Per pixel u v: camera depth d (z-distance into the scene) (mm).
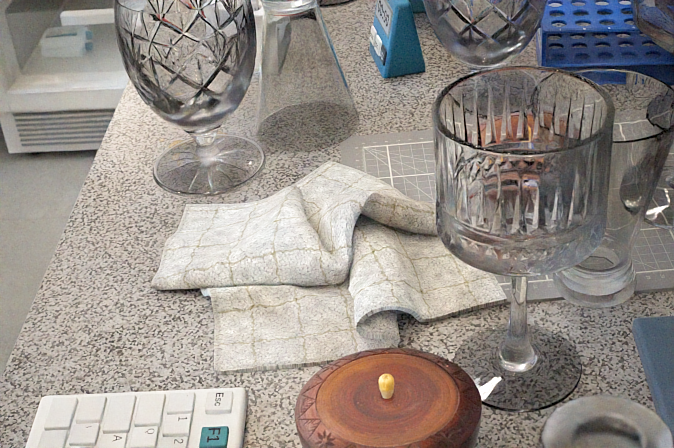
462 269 789
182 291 805
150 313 787
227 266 783
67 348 763
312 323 753
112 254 850
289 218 798
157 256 843
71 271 836
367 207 794
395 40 1024
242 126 995
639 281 768
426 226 809
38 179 2672
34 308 802
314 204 876
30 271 2366
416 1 1119
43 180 2666
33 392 729
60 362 752
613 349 719
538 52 1029
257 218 837
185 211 883
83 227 883
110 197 916
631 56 1037
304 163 935
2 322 2231
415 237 823
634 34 1029
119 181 935
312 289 786
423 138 947
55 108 2606
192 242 825
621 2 1101
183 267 798
